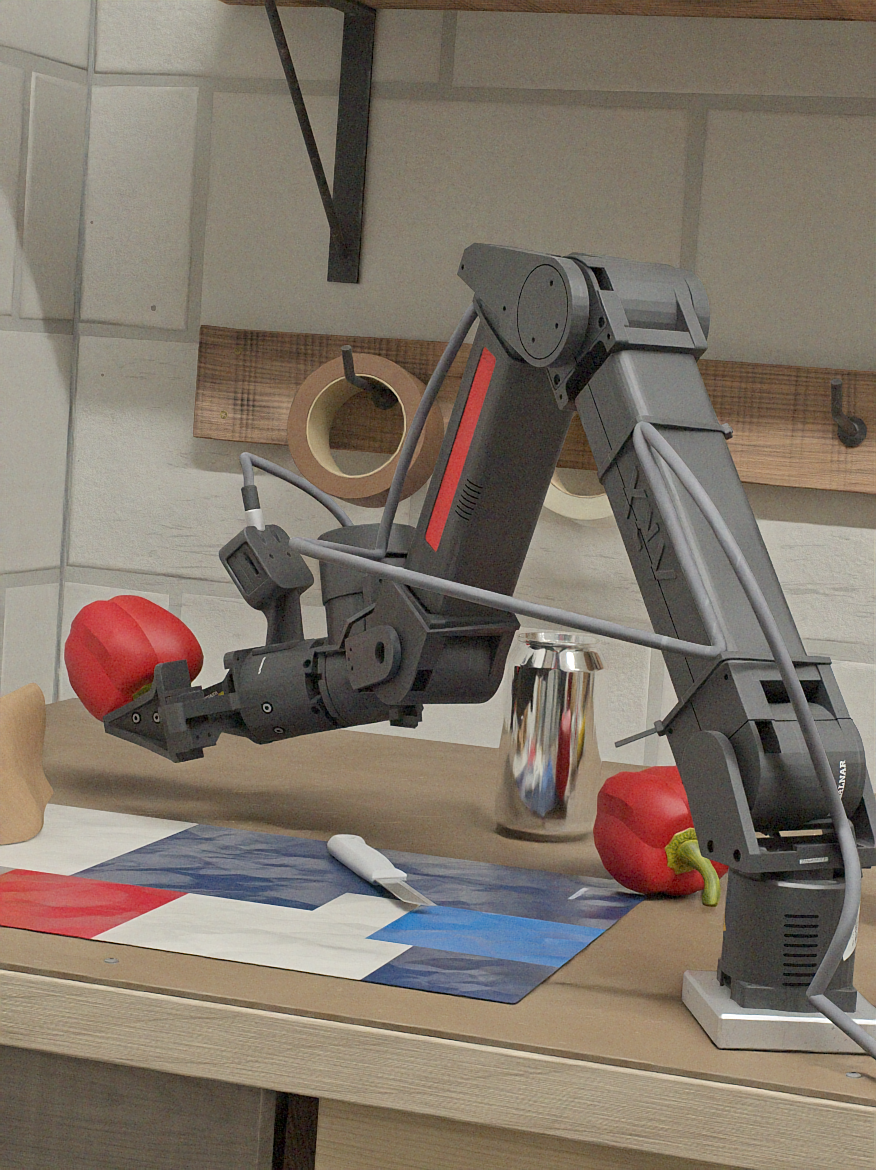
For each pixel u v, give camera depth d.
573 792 1.538
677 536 1.152
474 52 1.878
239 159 1.943
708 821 1.126
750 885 1.118
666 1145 1.072
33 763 1.479
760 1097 1.057
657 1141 1.073
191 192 1.958
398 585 1.396
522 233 1.877
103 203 1.980
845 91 1.795
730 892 1.132
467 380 1.348
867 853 1.133
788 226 1.814
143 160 1.967
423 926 1.293
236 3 1.922
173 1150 1.167
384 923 1.293
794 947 1.110
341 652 1.474
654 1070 1.073
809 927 1.109
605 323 1.227
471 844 1.524
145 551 1.991
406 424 1.827
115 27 1.967
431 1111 1.104
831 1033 1.106
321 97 1.919
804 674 1.150
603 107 1.852
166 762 1.740
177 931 1.245
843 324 1.807
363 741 1.892
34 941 1.210
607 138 1.852
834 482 1.796
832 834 1.160
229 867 1.404
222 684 1.539
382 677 1.406
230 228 1.949
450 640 1.399
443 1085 1.102
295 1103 1.170
